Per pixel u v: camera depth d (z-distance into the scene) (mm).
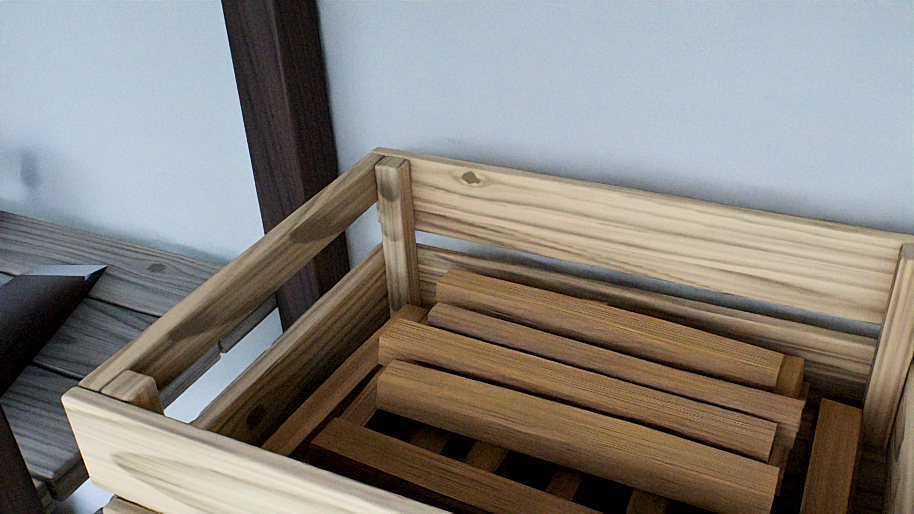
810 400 484
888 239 422
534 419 391
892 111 445
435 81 554
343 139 609
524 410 396
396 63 560
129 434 340
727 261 464
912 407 413
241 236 704
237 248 713
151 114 680
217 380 816
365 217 636
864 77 443
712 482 363
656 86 493
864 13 428
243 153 657
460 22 526
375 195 525
